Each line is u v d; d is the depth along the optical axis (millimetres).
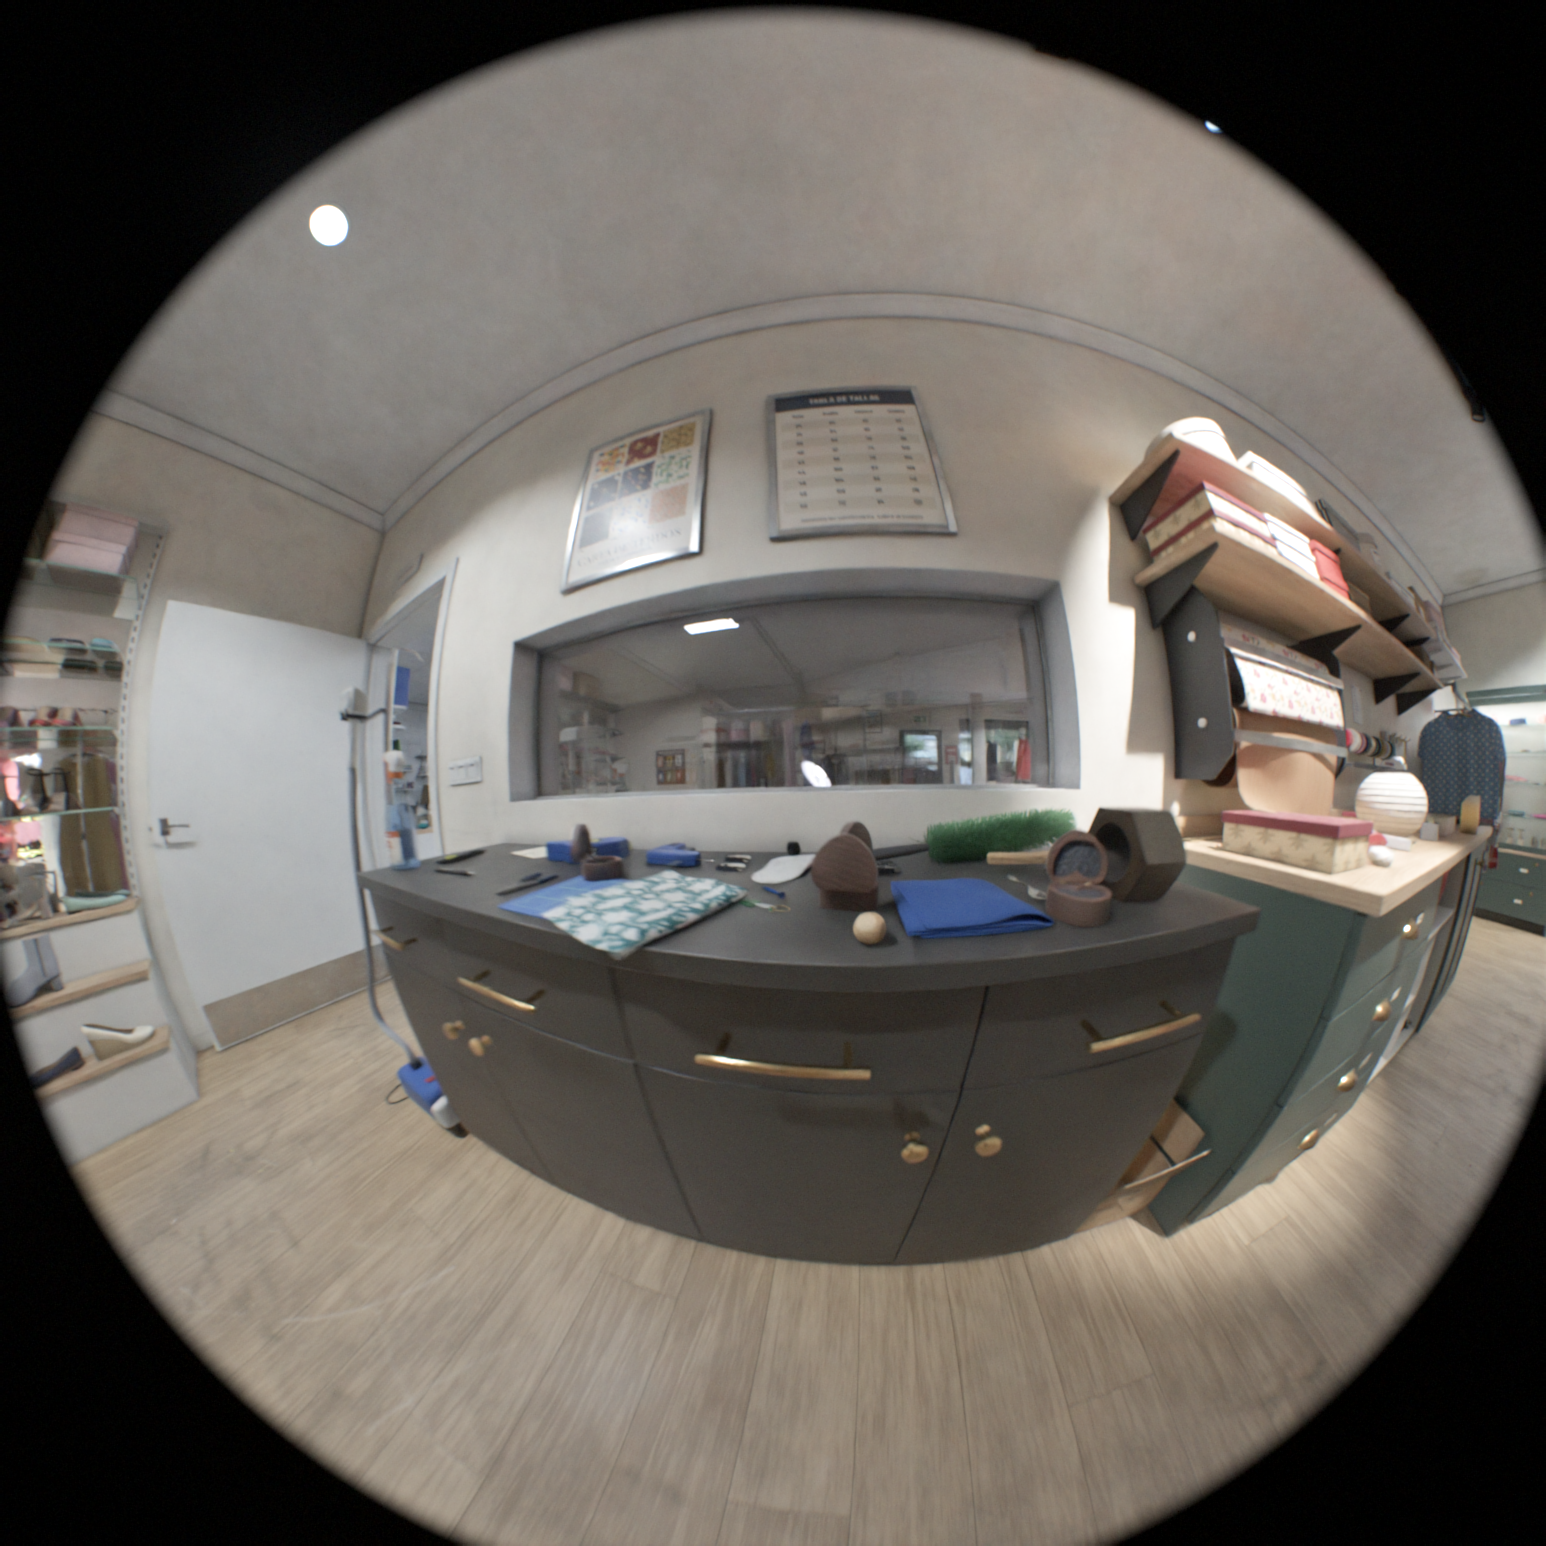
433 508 856
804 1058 296
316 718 787
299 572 554
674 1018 314
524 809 837
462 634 843
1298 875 212
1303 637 356
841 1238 329
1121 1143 244
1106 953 221
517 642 815
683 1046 317
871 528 618
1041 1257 277
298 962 637
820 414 598
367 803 1115
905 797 681
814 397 591
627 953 270
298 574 553
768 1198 334
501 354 435
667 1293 289
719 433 650
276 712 584
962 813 665
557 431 723
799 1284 329
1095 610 562
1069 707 631
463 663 848
